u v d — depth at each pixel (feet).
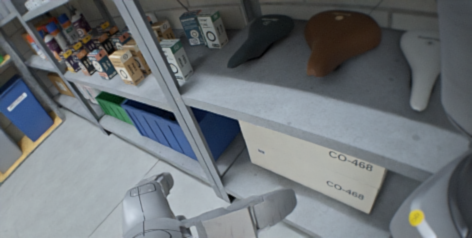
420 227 0.396
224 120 3.407
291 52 2.110
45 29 5.152
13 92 6.127
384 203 2.253
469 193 0.327
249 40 2.179
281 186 2.916
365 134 1.330
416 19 1.601
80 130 6.454
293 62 2.010
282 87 1.866
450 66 0.208
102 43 3.939
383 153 1.209
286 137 2.440
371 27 1.587
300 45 2.130
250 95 1.947
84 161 5.495
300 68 1.928
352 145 1.329
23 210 5.268
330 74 1.754
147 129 4.155
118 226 3.991
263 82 1.989
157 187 0.724
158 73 2.258
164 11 3.800
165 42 2.625
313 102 1.650
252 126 2.712
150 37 1.923
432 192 0.415
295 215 2.623
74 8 5.132
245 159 3.381
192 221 0.626
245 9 2.711
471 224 0.320
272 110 1.756
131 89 3.122
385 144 1.234
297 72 1.910
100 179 4.896
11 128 7.359
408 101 1.323
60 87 7.192
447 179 0.412
